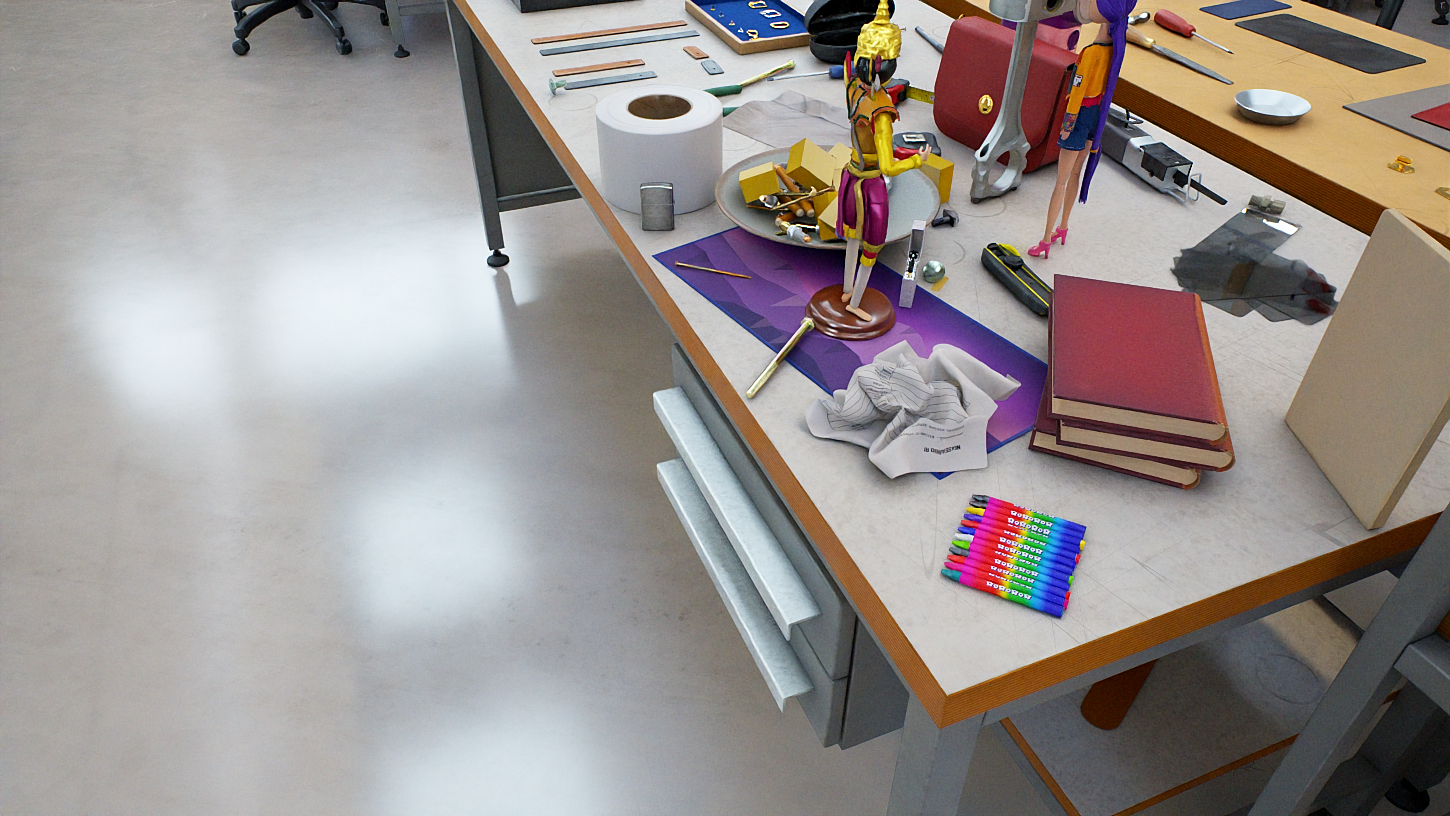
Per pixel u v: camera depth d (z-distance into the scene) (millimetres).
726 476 1013
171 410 2102
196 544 1799
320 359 2248
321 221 2762
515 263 2589
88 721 1514
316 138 3200
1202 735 1160
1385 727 1240
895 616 712
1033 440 859
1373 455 774
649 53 1639
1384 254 759
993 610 717
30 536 1815
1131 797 1098
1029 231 1165
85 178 2958
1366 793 1292
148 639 1633
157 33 3974
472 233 2714
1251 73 1567
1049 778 1122
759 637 988
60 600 1698
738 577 1050
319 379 2189
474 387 2169
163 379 2187
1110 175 1282
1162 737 1157
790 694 936
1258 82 1537
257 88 3531
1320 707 821
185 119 3309
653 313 2405
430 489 1914
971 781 1437
